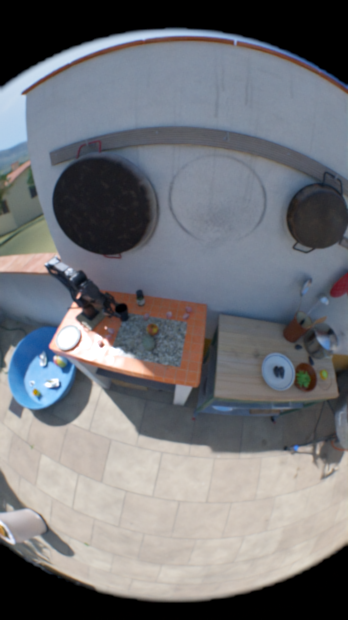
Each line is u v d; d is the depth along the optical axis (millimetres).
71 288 818
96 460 1076
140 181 483
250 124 298
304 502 669
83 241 712
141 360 808
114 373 1227
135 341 867
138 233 652
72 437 1173
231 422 1342
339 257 577
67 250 858
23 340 1495
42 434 1122
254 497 855
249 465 1074
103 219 609
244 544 476
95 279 1020
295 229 507
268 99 187
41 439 1087
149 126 359
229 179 488
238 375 779
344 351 1163
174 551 490
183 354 834
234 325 956
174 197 584
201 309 1007
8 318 1938
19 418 1157
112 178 463
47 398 1344
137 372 771
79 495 815
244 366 807
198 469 1085
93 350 826
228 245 711
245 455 1139
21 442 999
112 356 813
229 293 933
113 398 1454
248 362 820
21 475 754
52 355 1639
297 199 425
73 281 670
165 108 296
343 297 741
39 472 855
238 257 748
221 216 614
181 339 883
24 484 693
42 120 246
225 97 229
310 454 1025
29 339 1554
